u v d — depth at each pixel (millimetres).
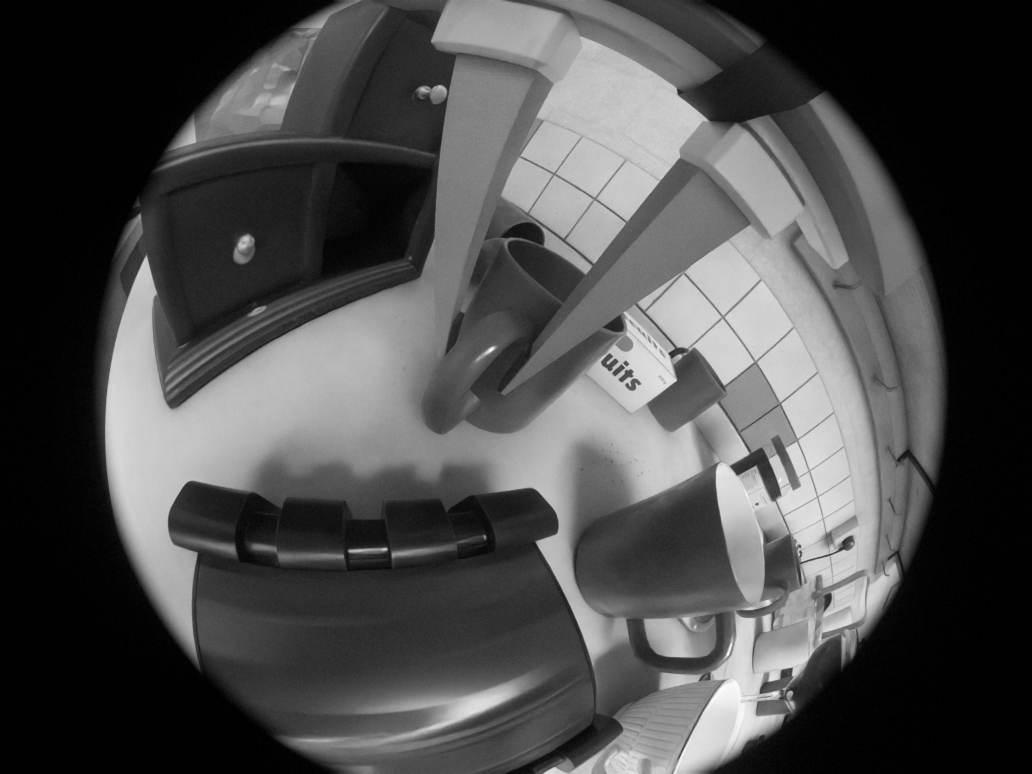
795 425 276
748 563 83
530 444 171
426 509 69
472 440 149
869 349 132
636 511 120
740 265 263
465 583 60
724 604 55
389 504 66
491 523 73
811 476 266
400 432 127
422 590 53
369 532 58
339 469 97
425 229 175
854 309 140
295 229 87
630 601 89
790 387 270
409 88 64
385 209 169
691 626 118
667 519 94
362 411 121
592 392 256
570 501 159
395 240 184
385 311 171
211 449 56
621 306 52
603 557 112
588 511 161
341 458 101
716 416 368
